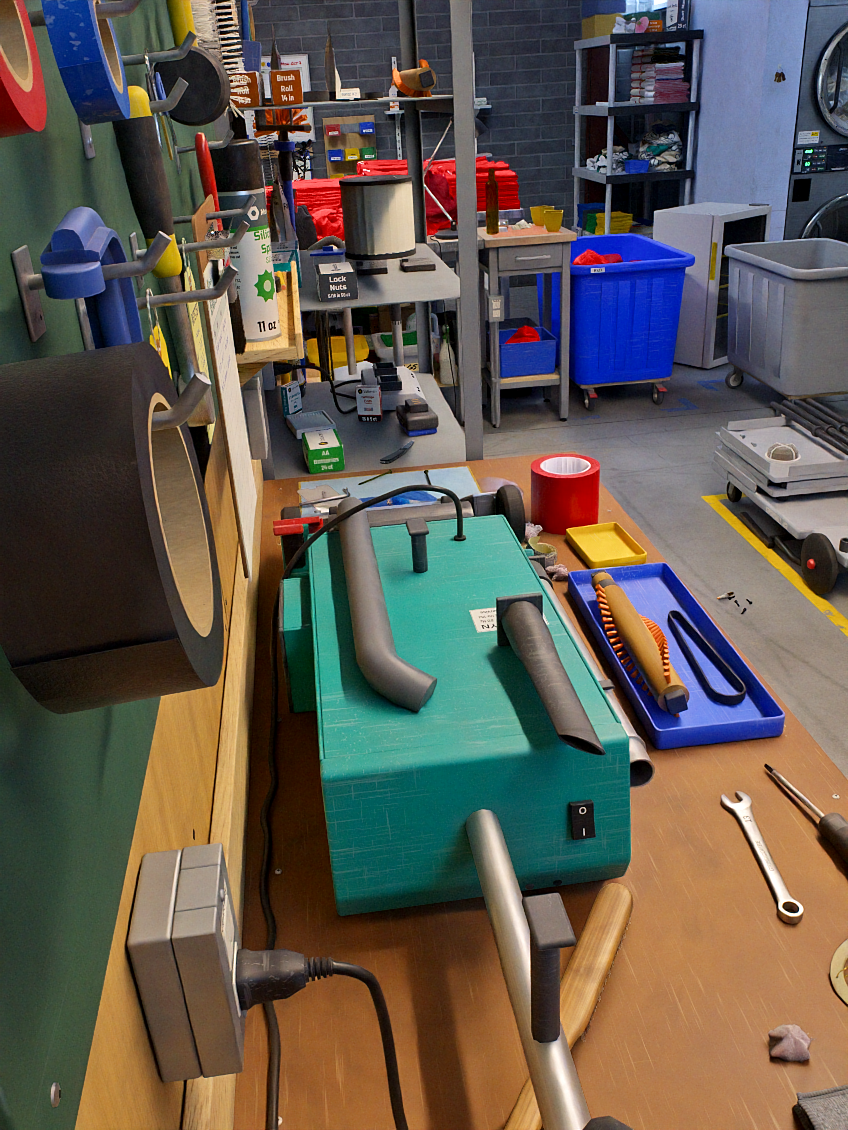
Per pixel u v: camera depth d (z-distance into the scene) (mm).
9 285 380
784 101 5880
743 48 6000
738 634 2976
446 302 7800
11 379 285
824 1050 739
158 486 356
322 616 1041
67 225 367
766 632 2978
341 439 2167
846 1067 726
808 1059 733
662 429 4732
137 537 266
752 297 4816
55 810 368
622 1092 717
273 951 598
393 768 793
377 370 2444
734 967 812
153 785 651
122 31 731
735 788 1014
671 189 7618
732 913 864
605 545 1551
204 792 868
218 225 1017
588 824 819
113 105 432
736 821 970
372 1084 734
